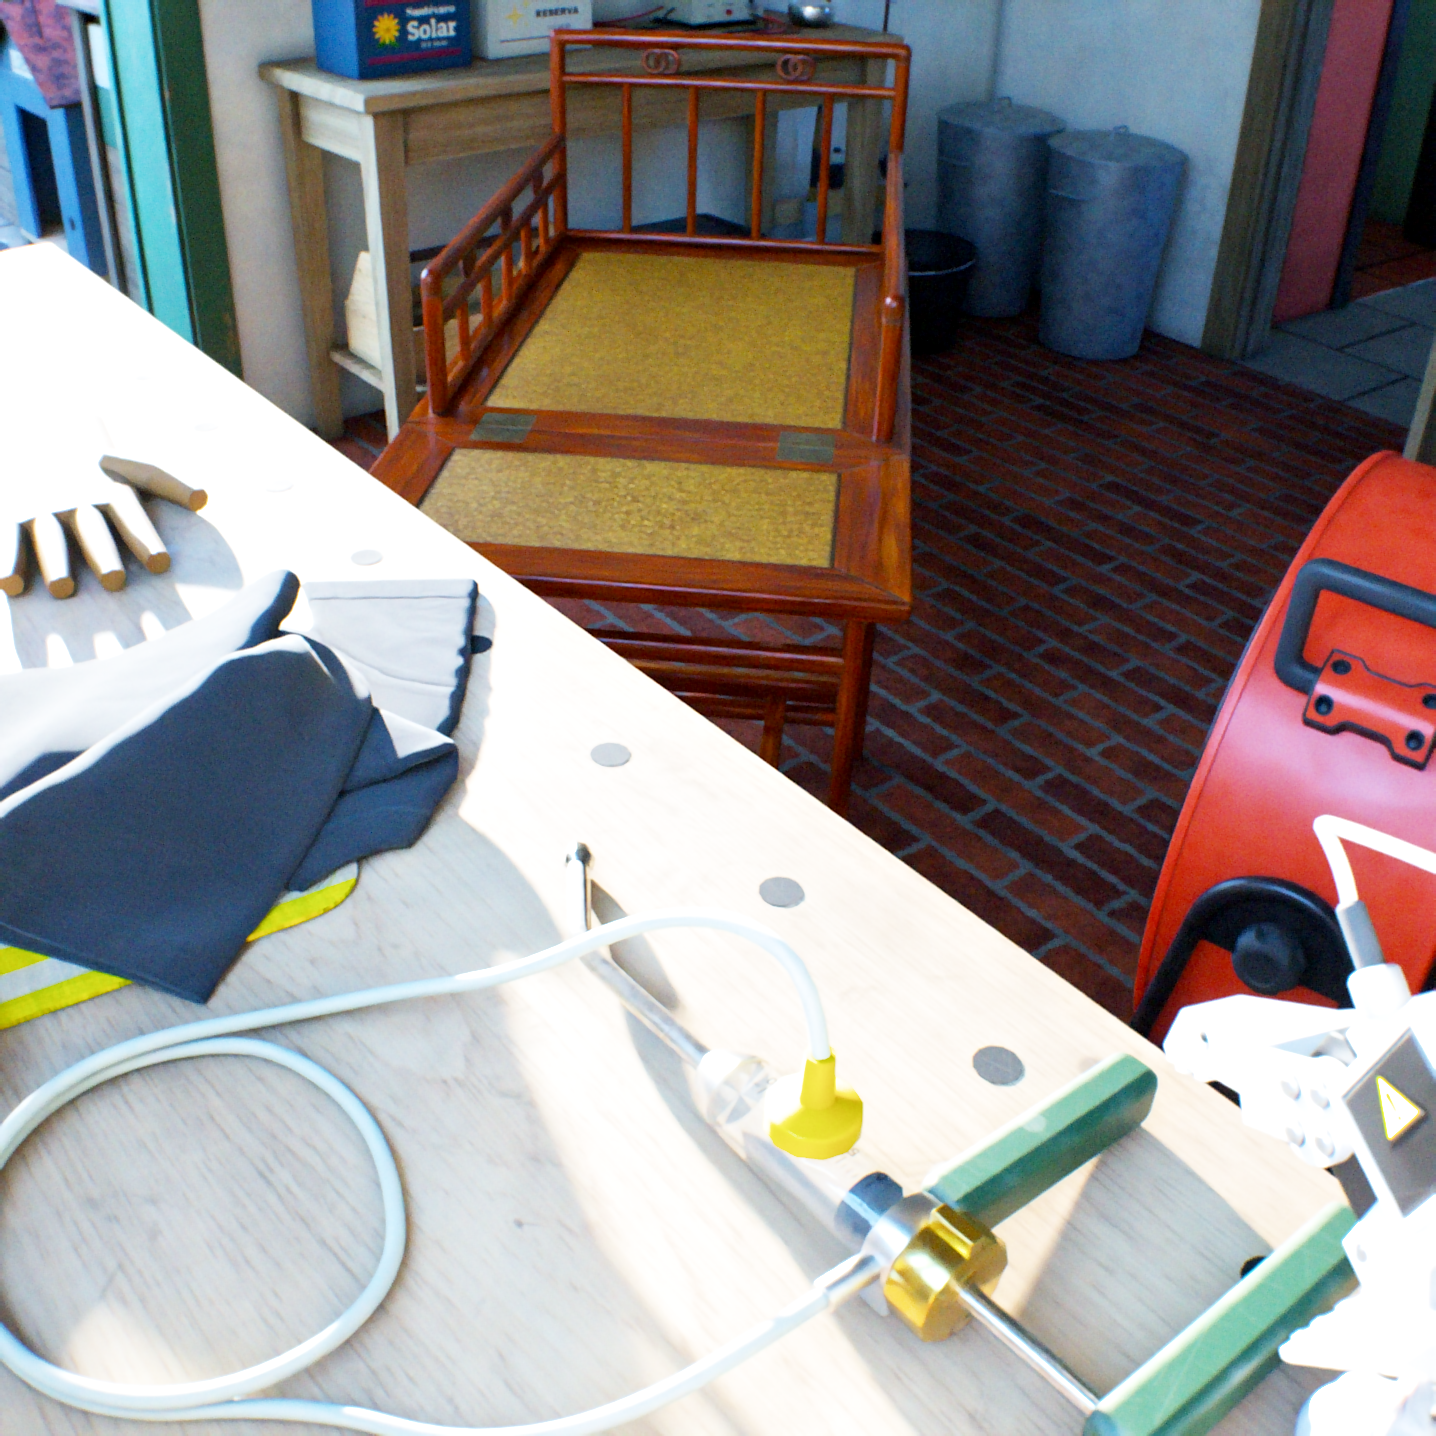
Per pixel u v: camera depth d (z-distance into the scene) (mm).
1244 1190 481
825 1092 451
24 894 567
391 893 598
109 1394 397
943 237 3692
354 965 563
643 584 1595
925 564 2725
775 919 591
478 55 2766
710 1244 462
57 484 869
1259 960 1174
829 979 563
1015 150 3626
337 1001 535
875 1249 431
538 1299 444
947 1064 528
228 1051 520
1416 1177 242
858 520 1731
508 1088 514
